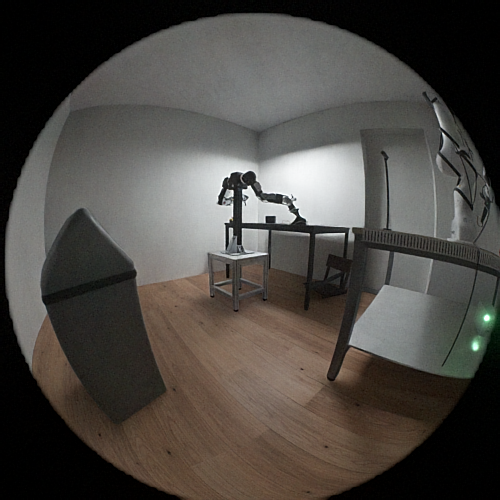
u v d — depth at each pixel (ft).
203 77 4.173
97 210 5.198
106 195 5.327
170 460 1.020
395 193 5.513
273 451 1.367
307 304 5.262
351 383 2.415
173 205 7.367
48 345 1.981
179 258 8.001
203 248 8.742
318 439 1.471
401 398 1.701
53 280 0.929
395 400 1.721
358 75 3.126
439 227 3.976
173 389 2.332
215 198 8.674
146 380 1.911
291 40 2.152
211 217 8.732
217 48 2.606
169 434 1.462
